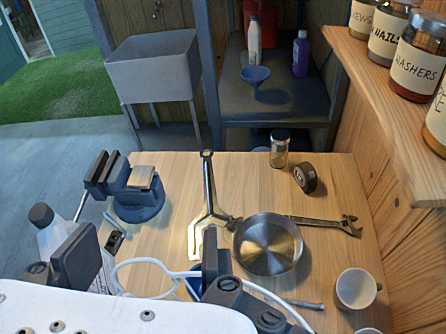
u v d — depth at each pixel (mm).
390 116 266
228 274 101
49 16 3663
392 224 467
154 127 2333
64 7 3554
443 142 202
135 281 522
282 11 1528
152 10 1592
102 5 1561
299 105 927
